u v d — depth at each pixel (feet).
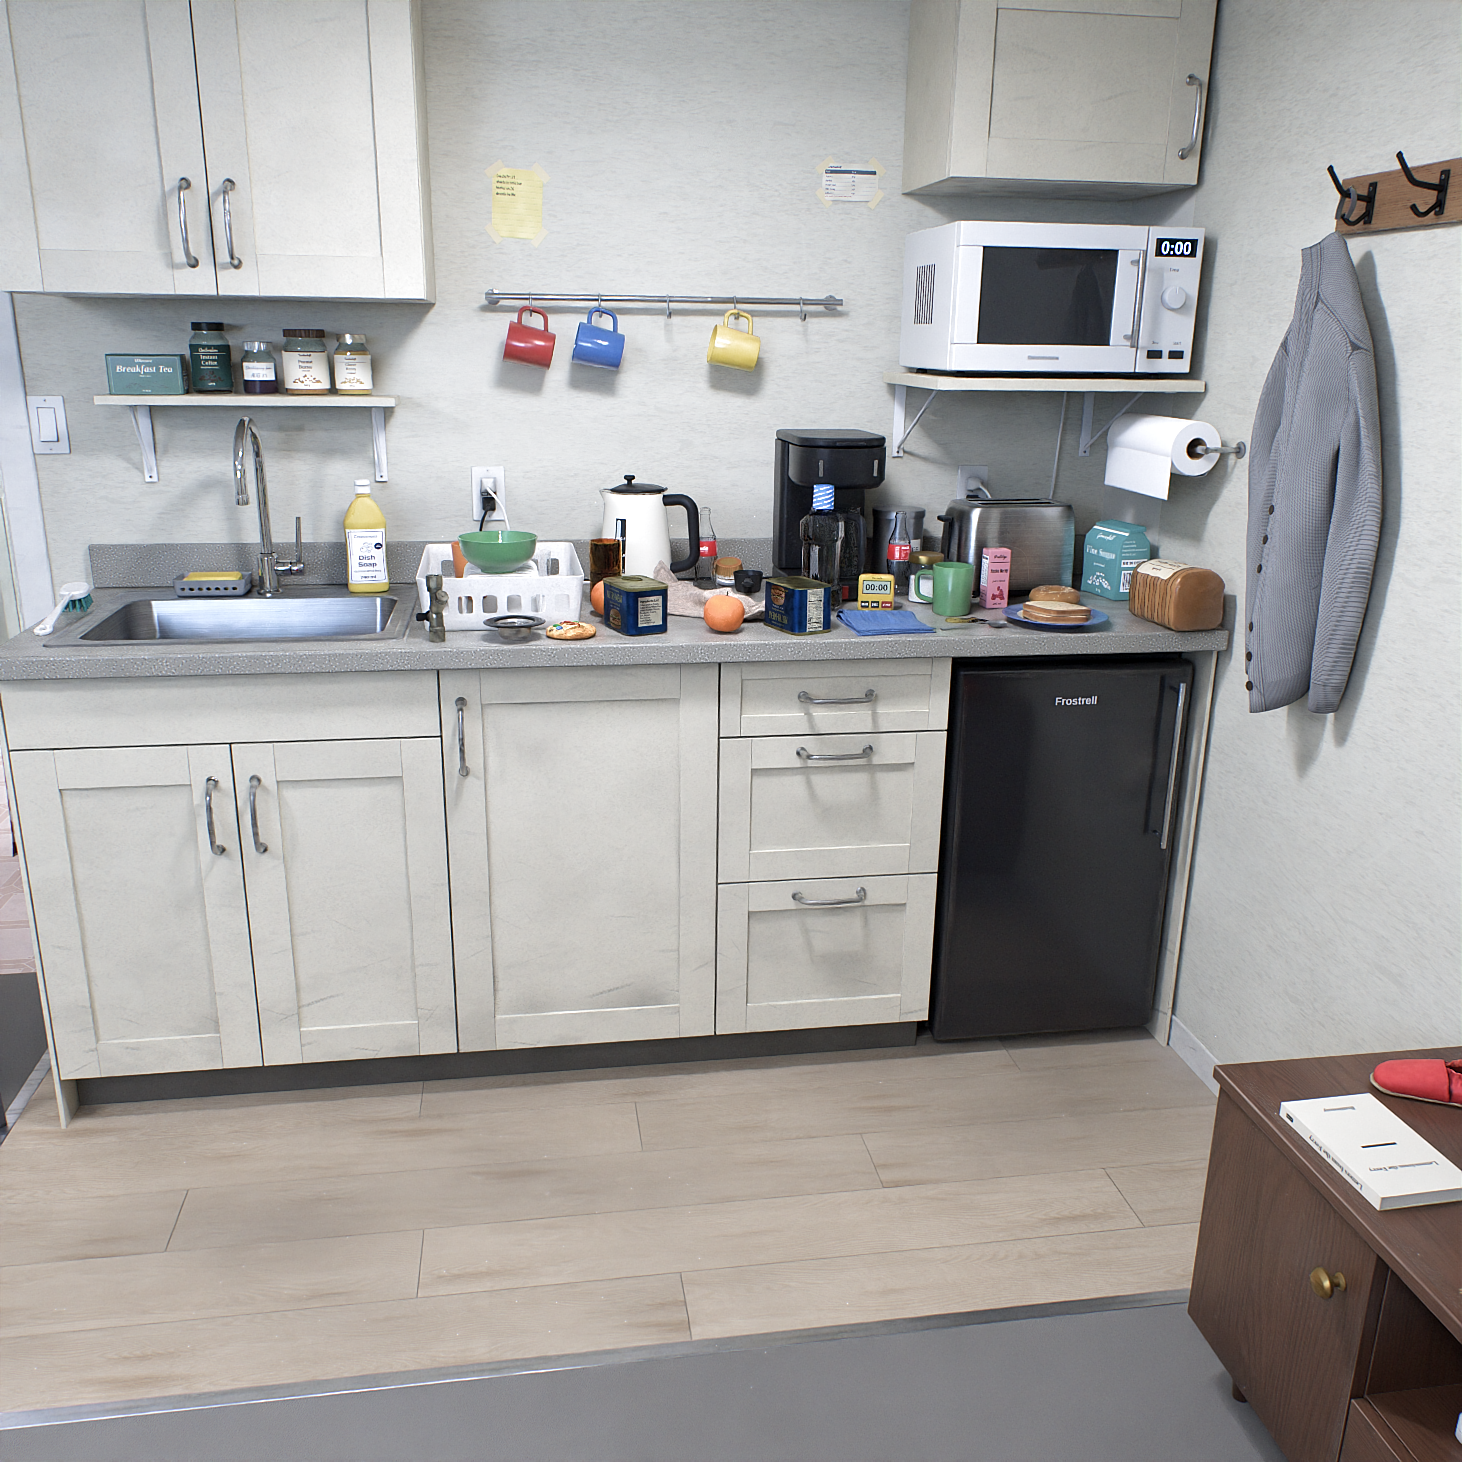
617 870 7.997
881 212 8.954
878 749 8.005
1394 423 6.522
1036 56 7.844
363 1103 8.196
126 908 7.583
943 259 8.094
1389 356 6.543
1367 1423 4.757
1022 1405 5.952
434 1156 7.681
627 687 7.639
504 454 9.034
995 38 7.778
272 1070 8.263
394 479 8.968
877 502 9.549
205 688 7.258
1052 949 8.695
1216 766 8.320
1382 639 6.667
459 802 7.683
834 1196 7.377
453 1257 6.848
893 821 8.193
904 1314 6.495
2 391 8.393
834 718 7.900
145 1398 5.915
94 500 8.705
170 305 8.432
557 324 8.838
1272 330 7.548
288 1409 5.871
